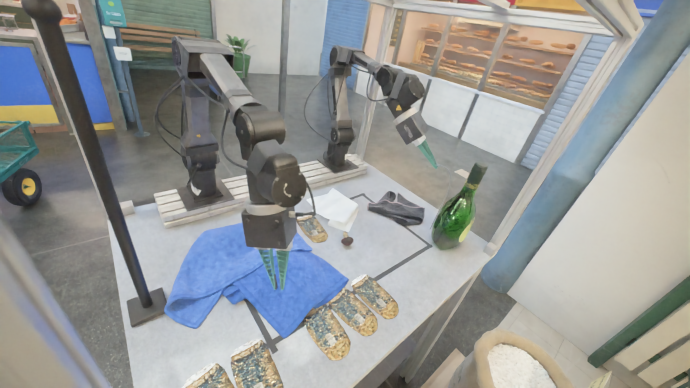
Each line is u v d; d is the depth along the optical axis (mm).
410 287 682
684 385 747
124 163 2489
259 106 417
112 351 1230
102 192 376
